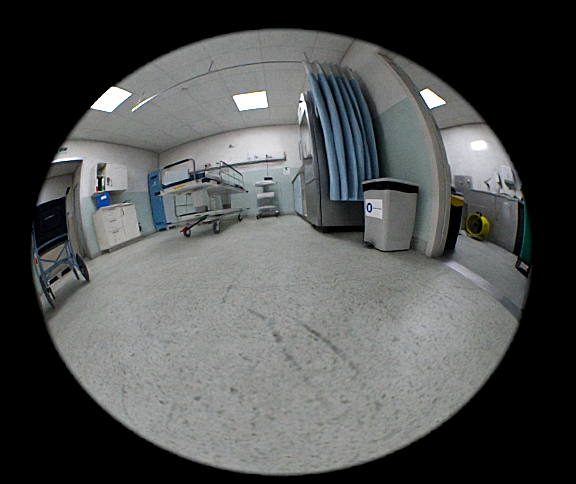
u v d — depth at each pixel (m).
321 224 1.373
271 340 0.329
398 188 0.650
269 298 0.508
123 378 0.108
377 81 0.361
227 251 1.069
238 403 0.156
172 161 2.939
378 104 0.601
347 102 0.669
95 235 1.347
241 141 2.890
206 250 1.137
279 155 3.011
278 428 0.102
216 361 0.257
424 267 0.579
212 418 0.107
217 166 3.058
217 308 0.457
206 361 0.253
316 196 1.268
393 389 0.135
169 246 1.417
